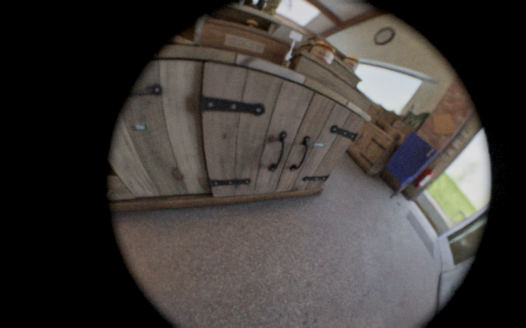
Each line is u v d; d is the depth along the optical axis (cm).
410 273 62.0
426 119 110.3
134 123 14.4
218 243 42.0
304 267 48.9
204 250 37.2
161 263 24.6
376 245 73.4
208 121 26.1
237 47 19.2
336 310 36.7
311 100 34.4
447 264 72.8
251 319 26.3
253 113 30.4
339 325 31.4
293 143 45.7
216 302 26.1
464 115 63.6
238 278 35.8
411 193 163.7
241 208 58.5
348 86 36.7
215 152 34.0
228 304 27.4
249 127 33.5
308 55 24.3
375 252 68.4
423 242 100.1
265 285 37.8
